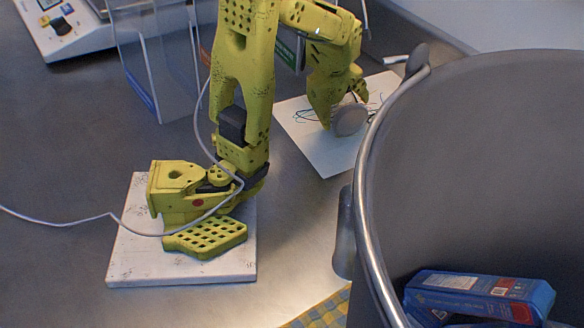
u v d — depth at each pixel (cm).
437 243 40.2
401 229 35.5
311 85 54.1
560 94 30.2
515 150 33.6
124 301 43.3
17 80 67.8
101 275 45.2
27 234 48.2
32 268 45.3
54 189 52.9
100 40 72.0
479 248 41.4
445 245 40.8
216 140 44.3
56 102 64.5
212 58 39.5
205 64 71.8
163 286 44.6
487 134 32.2
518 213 37.9
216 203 44.9
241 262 45.4
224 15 36.5
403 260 39.6
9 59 71.6
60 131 60.2
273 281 45.6
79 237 48.3
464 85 27.9
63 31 70.2
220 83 40.3
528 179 35.5
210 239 45.1
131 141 59.5
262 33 35.2
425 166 31.6
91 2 71.7
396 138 25.2
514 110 31.1
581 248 37.4
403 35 69.8
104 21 71.7
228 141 43.2
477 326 36.8
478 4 59.7
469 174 34.8
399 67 73.2
